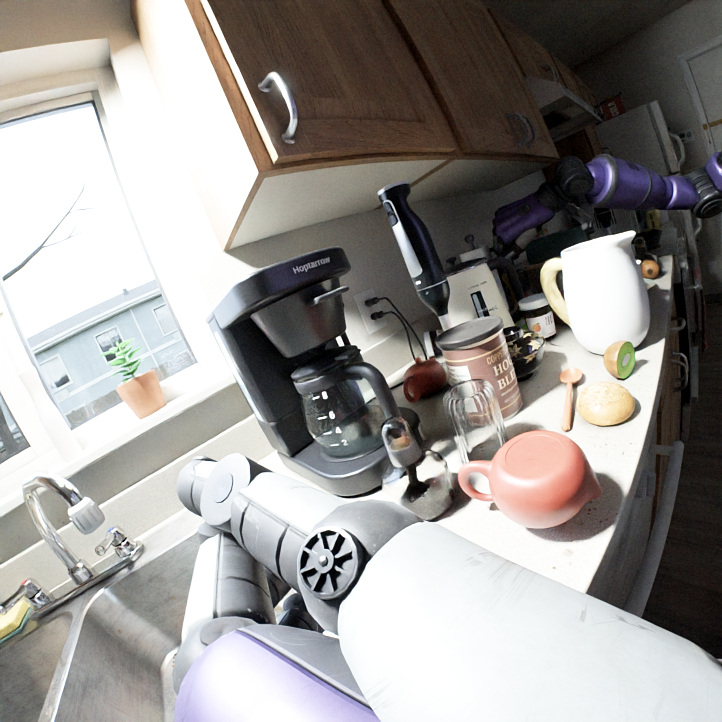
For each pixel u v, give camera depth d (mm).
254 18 324
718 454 878
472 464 264
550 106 941
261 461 646
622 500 216
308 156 384
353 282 807
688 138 1470
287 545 73
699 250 1801
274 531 79
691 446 996
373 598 51
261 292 328
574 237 904
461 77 598
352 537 62
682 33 1119
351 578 55
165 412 536
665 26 1166
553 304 542
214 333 490
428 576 51
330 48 393
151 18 372
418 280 501
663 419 536
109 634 328
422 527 66
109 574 391
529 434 254
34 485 290
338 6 401
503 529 257
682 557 668
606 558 192
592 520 216
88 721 189
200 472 121
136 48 469
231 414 636
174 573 432
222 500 99
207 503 103
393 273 881
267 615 75
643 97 1562
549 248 995
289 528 77
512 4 1040
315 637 54
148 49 450
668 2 996
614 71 1601
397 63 476
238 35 308
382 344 829
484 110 640
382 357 829
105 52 459
